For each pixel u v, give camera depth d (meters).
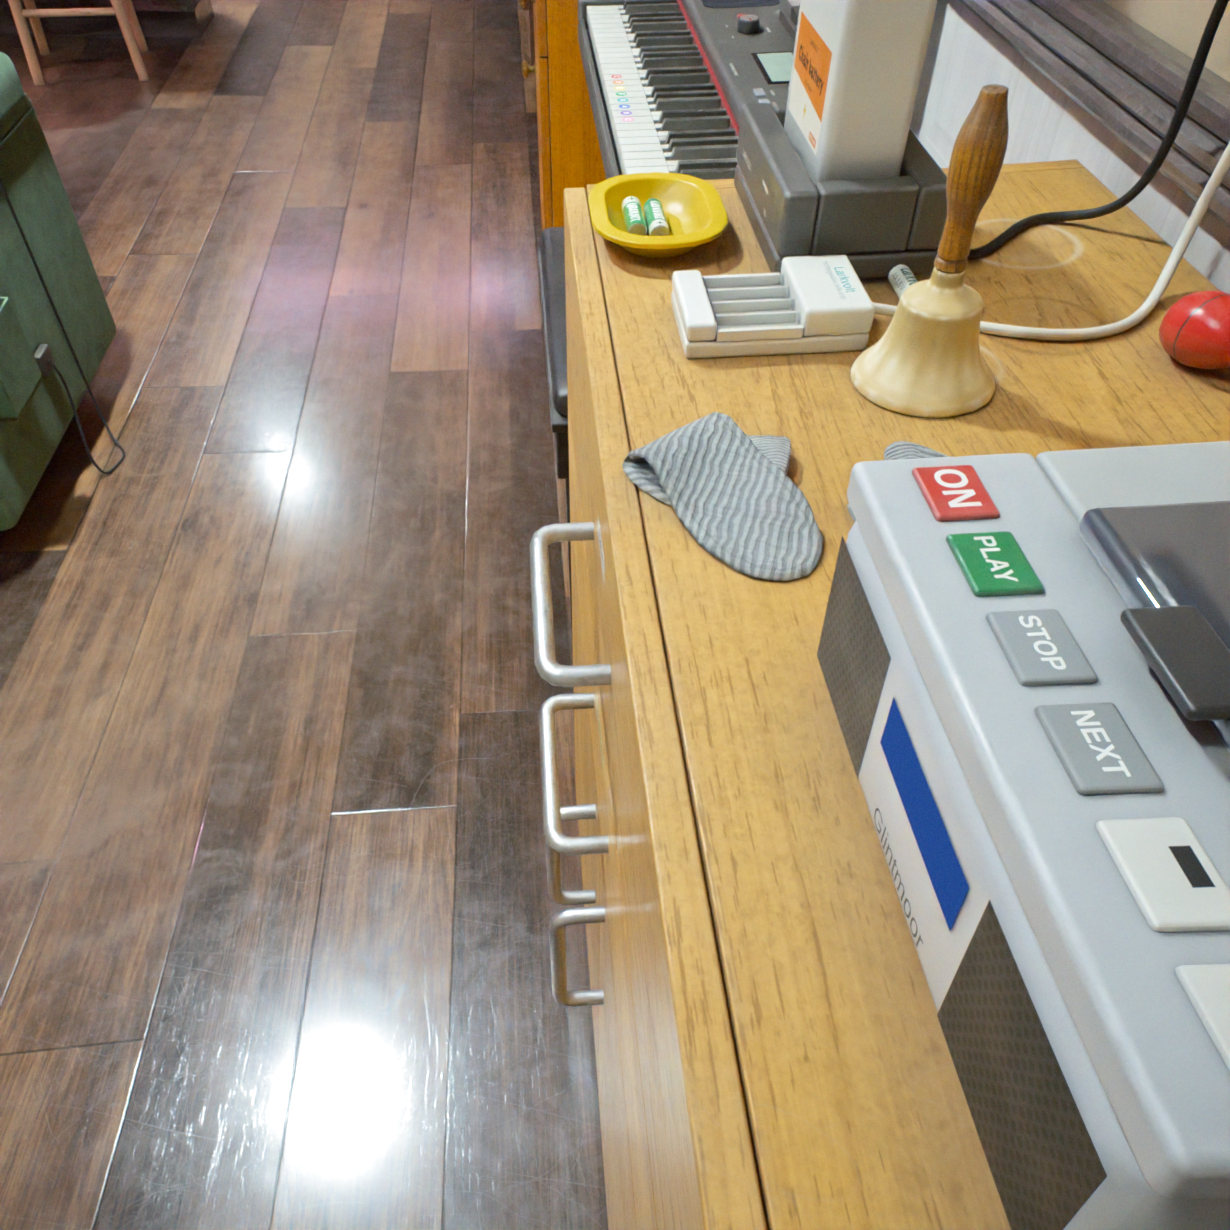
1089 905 0.251
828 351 0.659
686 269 0.748
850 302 0.646
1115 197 0.822
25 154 1.957
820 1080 0.332
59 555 1.913
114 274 2.720
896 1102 0.328
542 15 2.056
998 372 0.641
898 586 0.342
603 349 0.670
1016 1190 0.283
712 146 1.257
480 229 2.937
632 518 0.542
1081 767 0.278
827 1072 0.334
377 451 2.154
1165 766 0.281
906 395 0.605
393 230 2.931
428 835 1.466
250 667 1.706
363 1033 1.264
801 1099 0.328
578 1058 1.240
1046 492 0.369
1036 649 0.309
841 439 0.591
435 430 2.210
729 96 1.357
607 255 0.765
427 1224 1.120
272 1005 1.291
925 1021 0.346
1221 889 0.252
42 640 1.754
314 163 3.274
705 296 0.667
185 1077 1.232
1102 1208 0.246
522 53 4.065
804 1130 0.322
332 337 2.497
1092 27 0.863
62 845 1.463
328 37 4.188
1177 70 0.767
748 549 0.513
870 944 0.365
